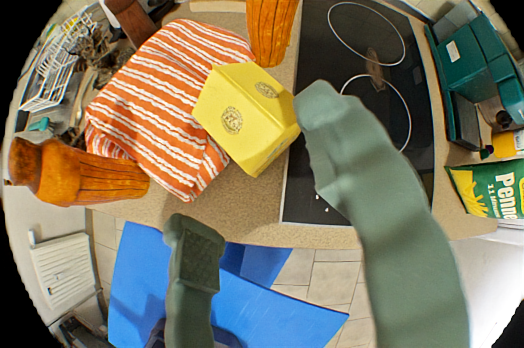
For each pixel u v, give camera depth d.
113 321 0.295
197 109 0.174
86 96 0.263
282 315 0.334
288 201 0.282
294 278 1.183
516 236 0.232
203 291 0.080
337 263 1.209
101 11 0.264
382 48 0.310
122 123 0.238
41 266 0.384
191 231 0.096
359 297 1.212
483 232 0.327
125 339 0.293
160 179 0.243
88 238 0.999
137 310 0.307
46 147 0.078
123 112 0.233
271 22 0.186
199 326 0.064
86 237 0.906
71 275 0.659
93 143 0.226
